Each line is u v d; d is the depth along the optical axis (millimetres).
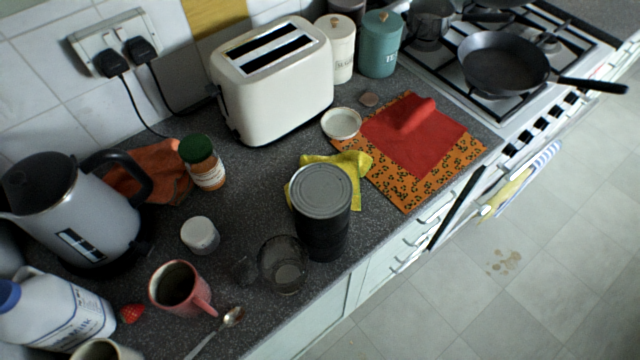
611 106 2140
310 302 658
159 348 607
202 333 620
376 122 873
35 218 516
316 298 668
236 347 608
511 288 1558
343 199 535
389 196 762
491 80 925
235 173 800
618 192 1816
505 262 1622
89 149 816
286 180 789
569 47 1023
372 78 962
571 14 1119
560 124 1765
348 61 900
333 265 685
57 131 739
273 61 715
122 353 522
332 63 803
